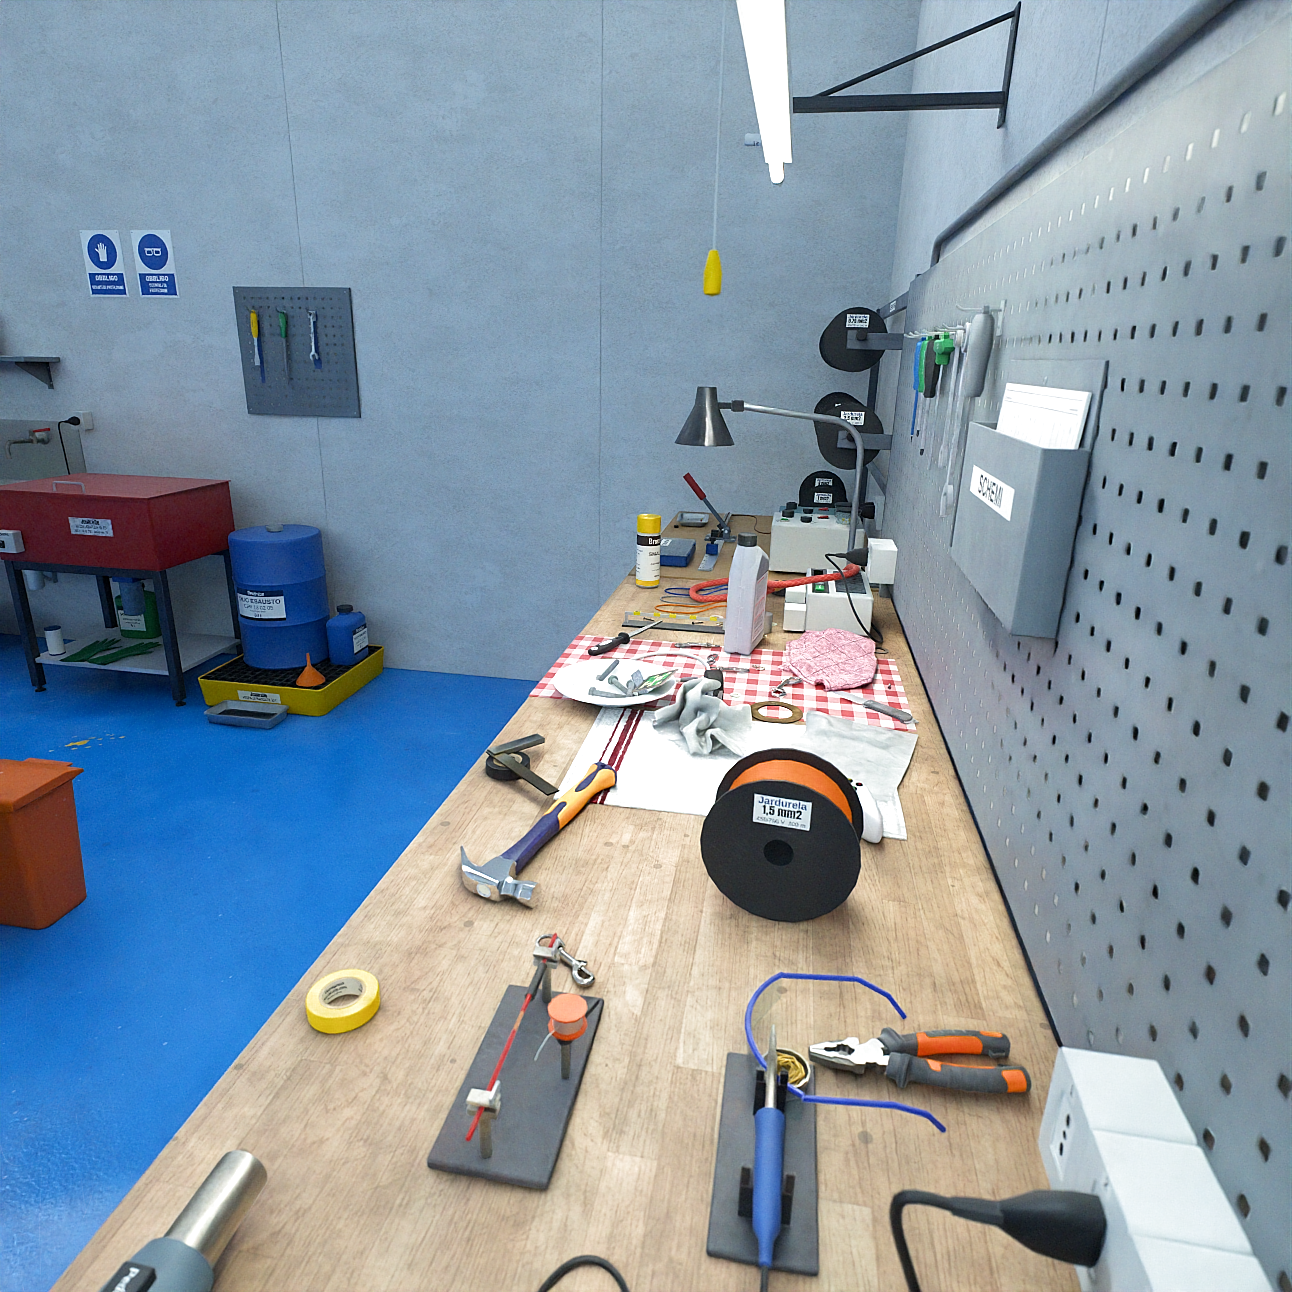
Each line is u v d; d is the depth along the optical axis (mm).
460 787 1241
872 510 2641
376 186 3489
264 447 3942
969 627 1110
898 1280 588
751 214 3270
